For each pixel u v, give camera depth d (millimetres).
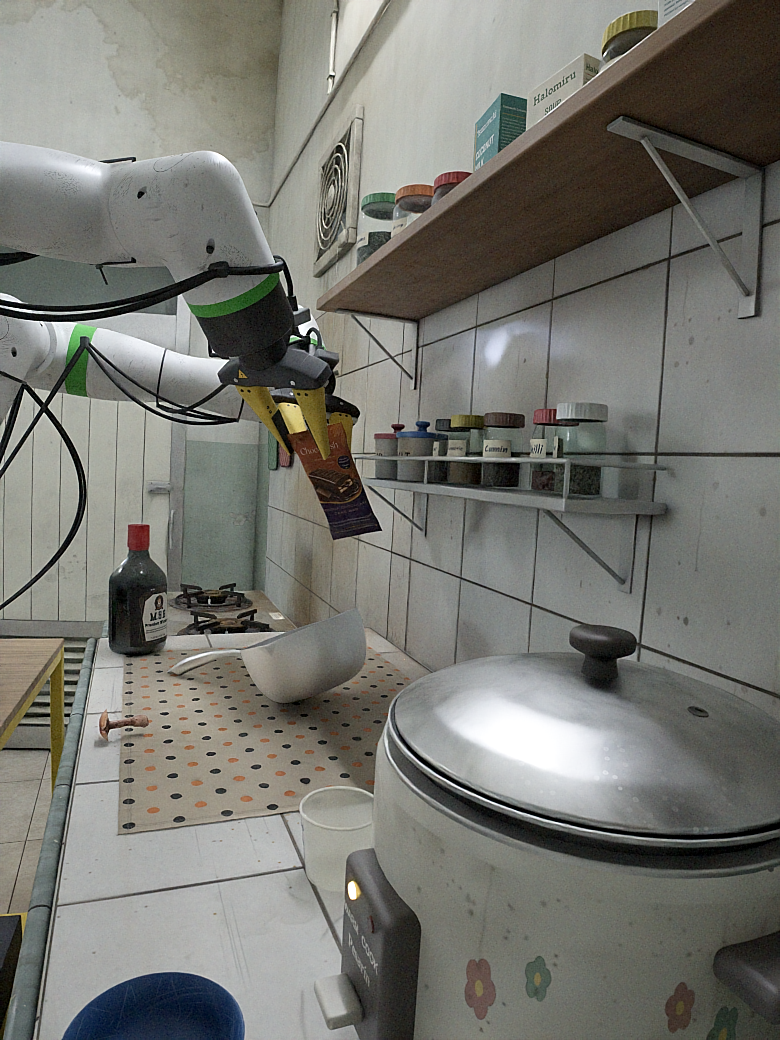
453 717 356
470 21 1058
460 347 1056
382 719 890
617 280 711
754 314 543
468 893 297
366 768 740
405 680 1062
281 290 684
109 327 2358
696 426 606
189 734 802
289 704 926
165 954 435
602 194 618
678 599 622
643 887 266
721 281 580
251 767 725
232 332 668
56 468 2372
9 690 1030
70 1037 317
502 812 292
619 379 707
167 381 1118
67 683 2552
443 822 311
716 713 351
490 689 377
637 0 689
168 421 2429
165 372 1113
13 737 2412
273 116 2657
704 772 298
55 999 387
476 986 294
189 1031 354
